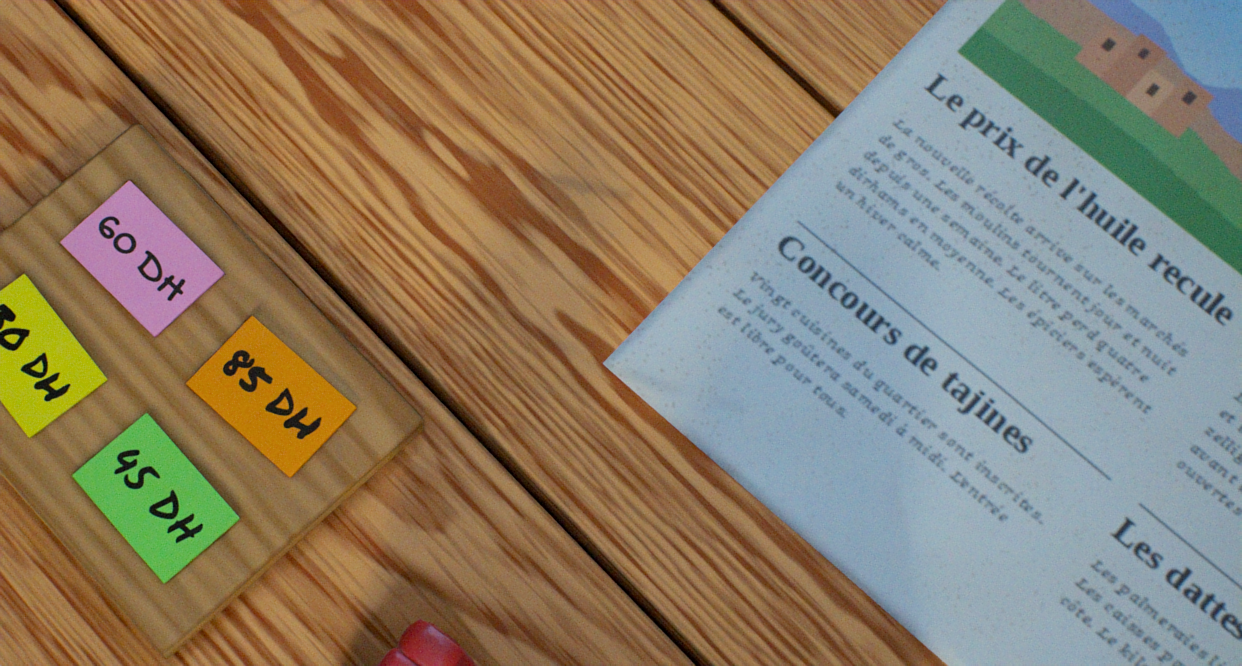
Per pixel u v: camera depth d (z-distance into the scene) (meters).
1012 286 0.620
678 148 0.638
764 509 0.601
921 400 0.609
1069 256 0.622
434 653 0.532
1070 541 0.595
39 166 0.639
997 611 0.589
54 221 0.624
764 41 0.650
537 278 0.625
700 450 0.607
